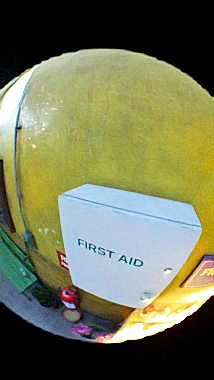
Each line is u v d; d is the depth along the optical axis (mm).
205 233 299
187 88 182
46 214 627
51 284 1113
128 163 364
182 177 302
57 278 909
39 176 567
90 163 420
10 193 823
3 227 1358
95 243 311
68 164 464
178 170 302
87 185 427
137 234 249
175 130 270
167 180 326
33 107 470
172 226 210
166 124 276
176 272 228
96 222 287
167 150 301
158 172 331
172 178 317
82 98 354
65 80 348
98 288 390
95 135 381
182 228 201
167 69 168
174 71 156
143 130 313
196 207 301
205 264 297
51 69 341
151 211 261
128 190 389
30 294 1139
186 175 295
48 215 620
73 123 402
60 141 450
